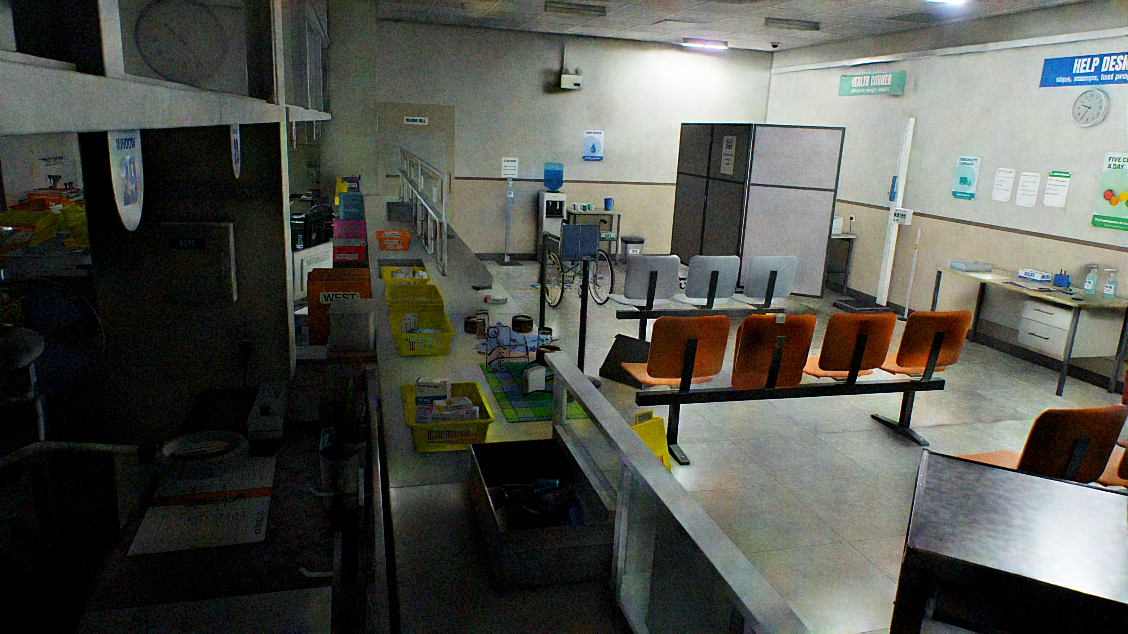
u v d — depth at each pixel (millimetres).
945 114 7642
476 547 1527
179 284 2850
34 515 3436
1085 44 6161
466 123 9905
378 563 883
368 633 1527
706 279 6276
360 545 974
